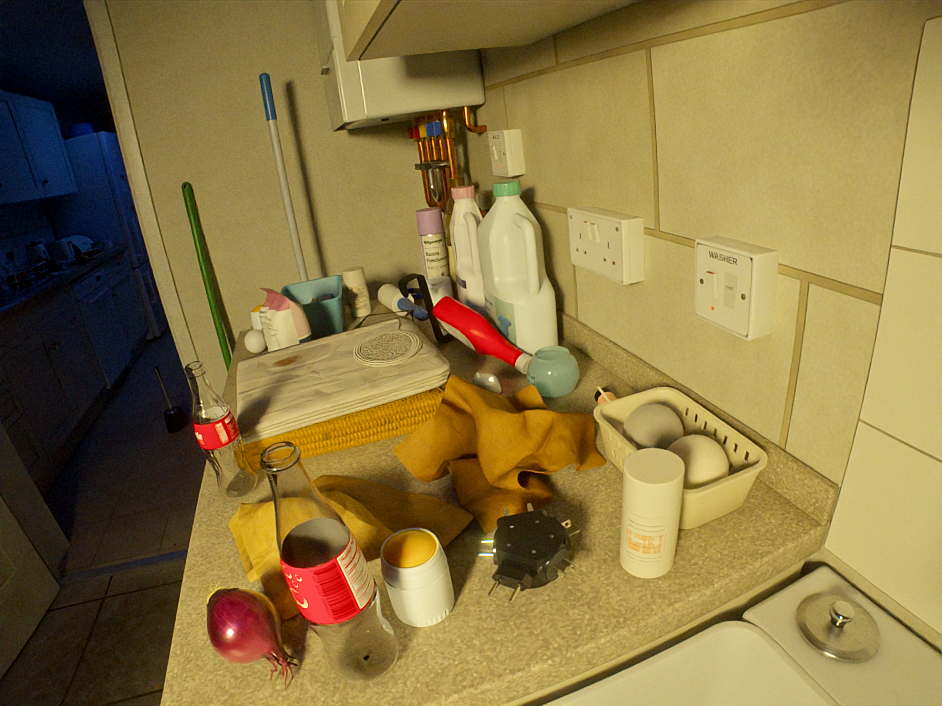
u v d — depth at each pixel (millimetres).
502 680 355
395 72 951
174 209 1359
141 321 4051
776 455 481
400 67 951
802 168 393
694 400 601
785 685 359
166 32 1192
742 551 429
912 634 355
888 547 373
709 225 527
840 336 396
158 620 1471
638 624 383
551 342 854
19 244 3157
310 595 314
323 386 713
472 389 618
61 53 2823
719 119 469
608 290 768
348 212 1523
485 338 844
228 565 496
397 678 365
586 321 860
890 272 333
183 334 1469
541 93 804
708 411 545
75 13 2285
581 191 770
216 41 1242
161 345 4161
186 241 1400
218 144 1341
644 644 397
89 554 1781
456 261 1021
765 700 383
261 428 637
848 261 373
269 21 1267
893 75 299
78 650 1359
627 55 573
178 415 2687
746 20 398
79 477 2324
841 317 391
